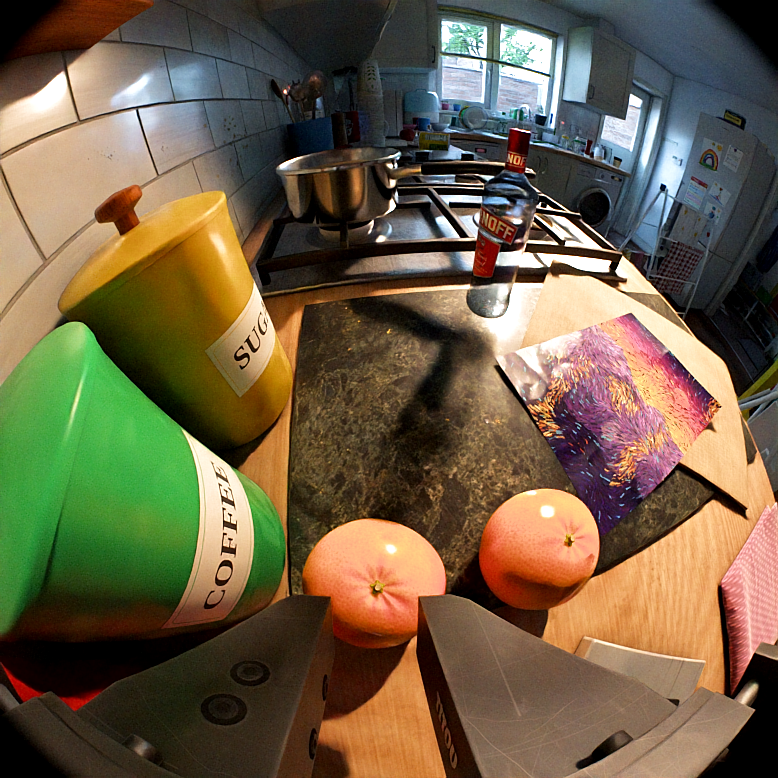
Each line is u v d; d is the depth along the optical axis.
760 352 1.357
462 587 0.122
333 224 0.271
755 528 0.085
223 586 0.077
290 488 0.158
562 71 1.101
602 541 0.125
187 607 0.059
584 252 0.271
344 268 0.286
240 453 0.175
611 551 0.120
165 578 0.051
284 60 0.445
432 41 0.925
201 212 0.087
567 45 0.849
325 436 0.178
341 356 0.216
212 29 0.121
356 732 0.074
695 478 0.132
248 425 0.165
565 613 0.106
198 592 0.064
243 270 0.127
